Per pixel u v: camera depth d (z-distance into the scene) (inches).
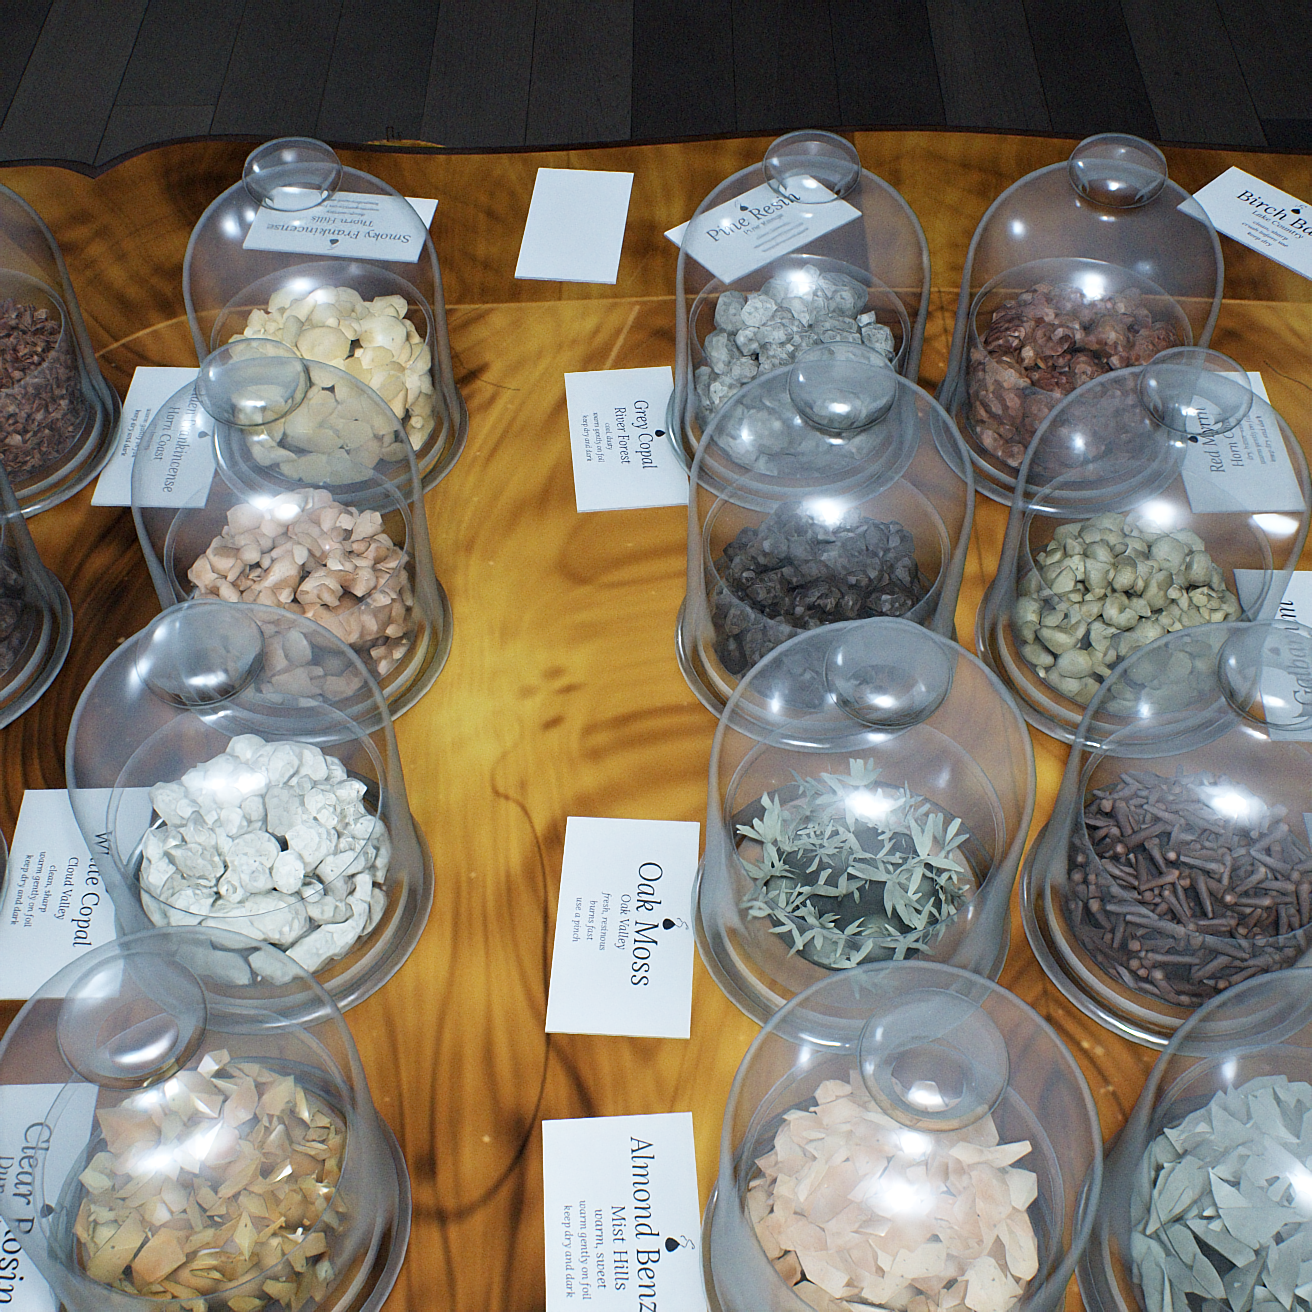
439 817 22.27
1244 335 28.08
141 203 30.27
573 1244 18.76
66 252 29.43
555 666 23.81
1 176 30.77
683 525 25.46
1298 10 90.00
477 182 30.64
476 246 29.52
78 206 30.22
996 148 31.26
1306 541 25.26
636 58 87.24
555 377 27.47
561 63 86.96
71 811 22.27
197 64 86.94
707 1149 19.48
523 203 30.26
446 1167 19.35
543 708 23.36
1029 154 31.15
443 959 20.99
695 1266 18.61
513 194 30.42
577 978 20.77
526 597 24.60
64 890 21.54
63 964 20.89
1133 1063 20.13
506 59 87.19
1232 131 83.37
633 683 23.63
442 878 21.70
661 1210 19.00
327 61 87.12
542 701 23.44
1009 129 31.88
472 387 27.32
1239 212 30.01
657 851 21.89
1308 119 84.02
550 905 21.46
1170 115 84.19
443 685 23.61
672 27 89.00
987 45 87.95
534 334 28.11
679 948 21.03
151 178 30.72
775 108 84.53
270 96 85.22
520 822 22.22
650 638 24.12
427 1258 18.72
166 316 28.39
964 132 31.74
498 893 21.56
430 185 30.59
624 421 26.77
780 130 31.82
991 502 25.75
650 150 31.23
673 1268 18.60
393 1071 20.08
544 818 22.26
